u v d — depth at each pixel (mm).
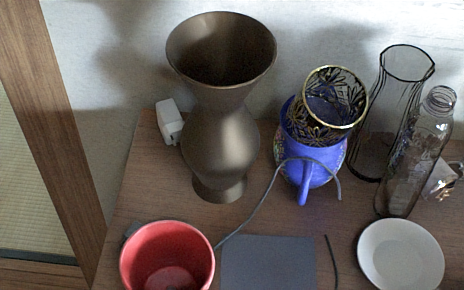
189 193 794
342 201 791
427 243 732
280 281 712
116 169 1061
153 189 797
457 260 739
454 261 738
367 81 808
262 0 718
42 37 813
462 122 852
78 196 1156
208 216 772
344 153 745
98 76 865
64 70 863
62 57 841
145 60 826
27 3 766
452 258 740
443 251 746
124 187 798
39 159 1065
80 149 1024
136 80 862
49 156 1053
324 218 774
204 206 781
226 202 784
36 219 1834
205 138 679
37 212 1851
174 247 688
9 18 792
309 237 751
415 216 779
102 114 937
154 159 830
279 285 708
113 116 937
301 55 783
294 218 773
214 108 640
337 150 725
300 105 658
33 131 997
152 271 706
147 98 892
